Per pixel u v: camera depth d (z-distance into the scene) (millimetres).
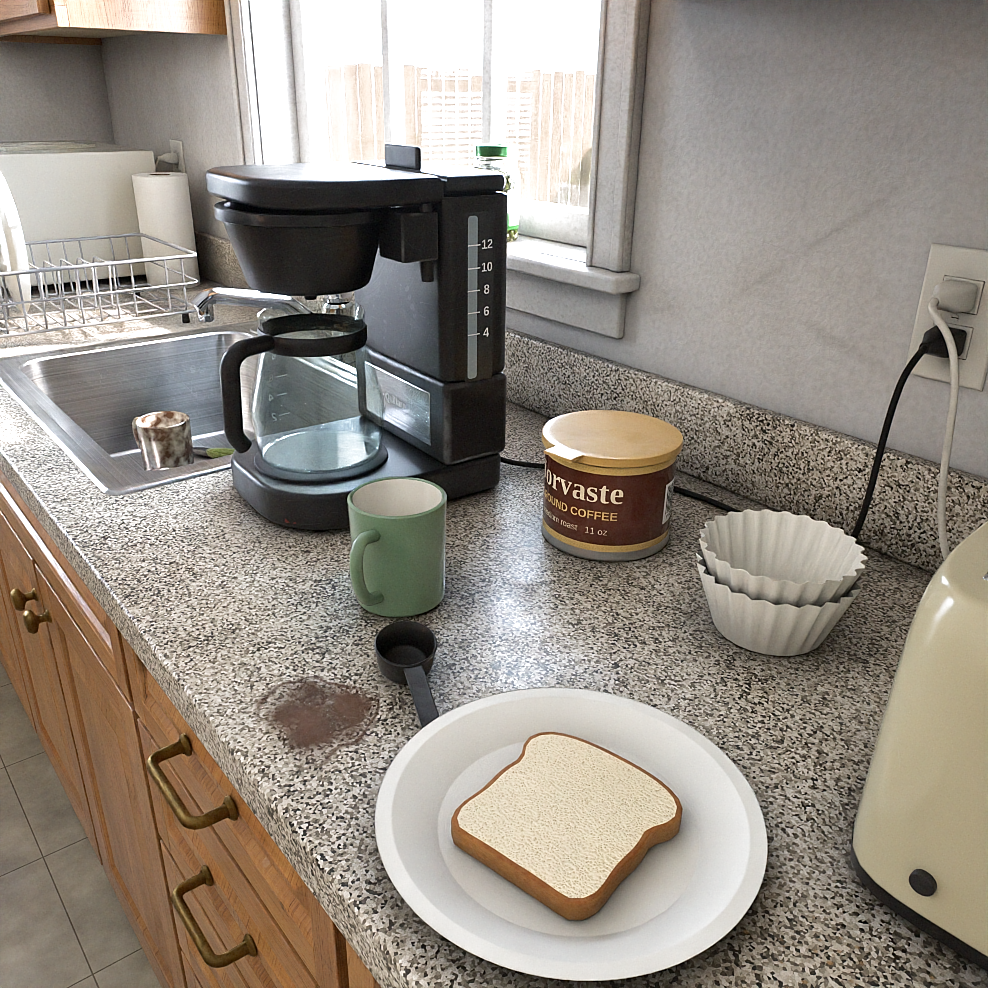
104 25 1556
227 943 859
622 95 963
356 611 750
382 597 728
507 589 787
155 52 1987
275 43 1645
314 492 863
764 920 476
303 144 1722
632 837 505
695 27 897
